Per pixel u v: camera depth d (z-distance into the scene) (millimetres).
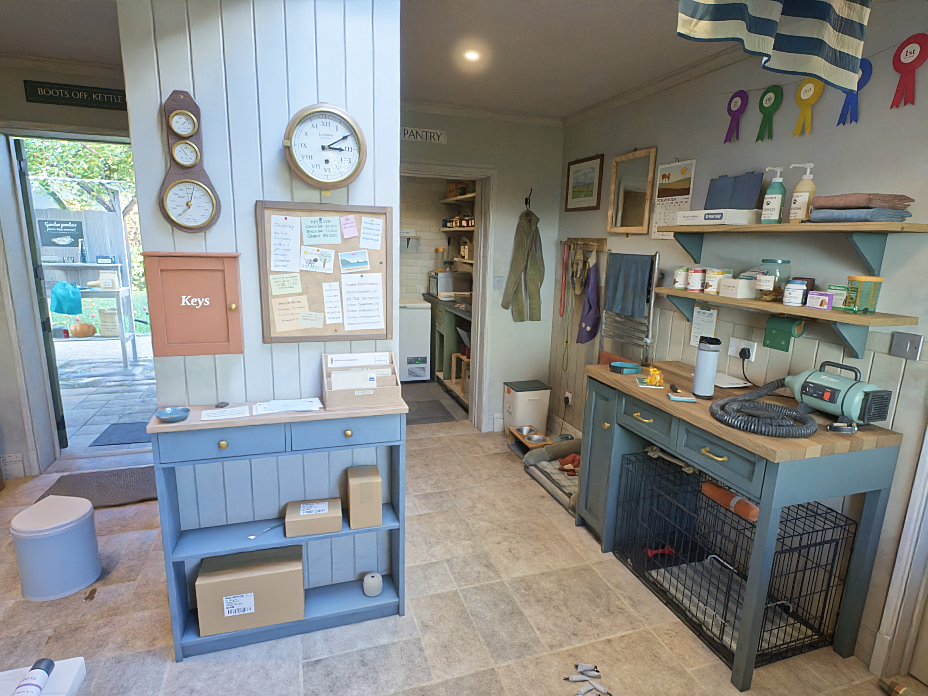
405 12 2094
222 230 1761
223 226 1759
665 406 2065
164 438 1671
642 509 2361
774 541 1682
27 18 2269
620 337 3289
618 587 2325
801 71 842
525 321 3901
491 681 1810
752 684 1830
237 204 1758
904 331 1765
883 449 1761
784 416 1791
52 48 2641
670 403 2041
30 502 2893
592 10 2026
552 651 1951
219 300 1726
